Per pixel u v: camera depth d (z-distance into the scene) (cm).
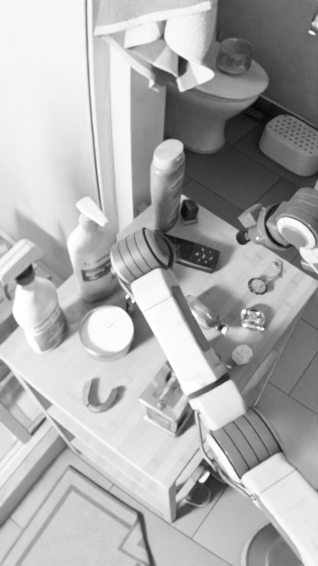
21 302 67.7
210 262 97.7
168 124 219.5
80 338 80.8
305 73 222.2
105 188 97.1
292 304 100.3
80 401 78.6
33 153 107.3
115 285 89.2
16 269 61.2
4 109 100.1
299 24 204.1
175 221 101.3
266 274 102.4
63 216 122.4
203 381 64.6
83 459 143.9
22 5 71.8
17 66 85.6
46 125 95.6
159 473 76.5
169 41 63.0
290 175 232.2
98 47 69.1
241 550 143.4
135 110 81.9
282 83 232.6
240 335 93.6
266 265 103.5
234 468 61.8
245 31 219.7
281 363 180.9
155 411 71.2
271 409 170.7
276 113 247.1
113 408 79.7
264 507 57.3
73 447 135.4
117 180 98.0
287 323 97.7
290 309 99.6
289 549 123.9
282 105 242.7
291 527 52.9
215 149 226.7
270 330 95.9
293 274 104.2
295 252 209.0
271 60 225.6
